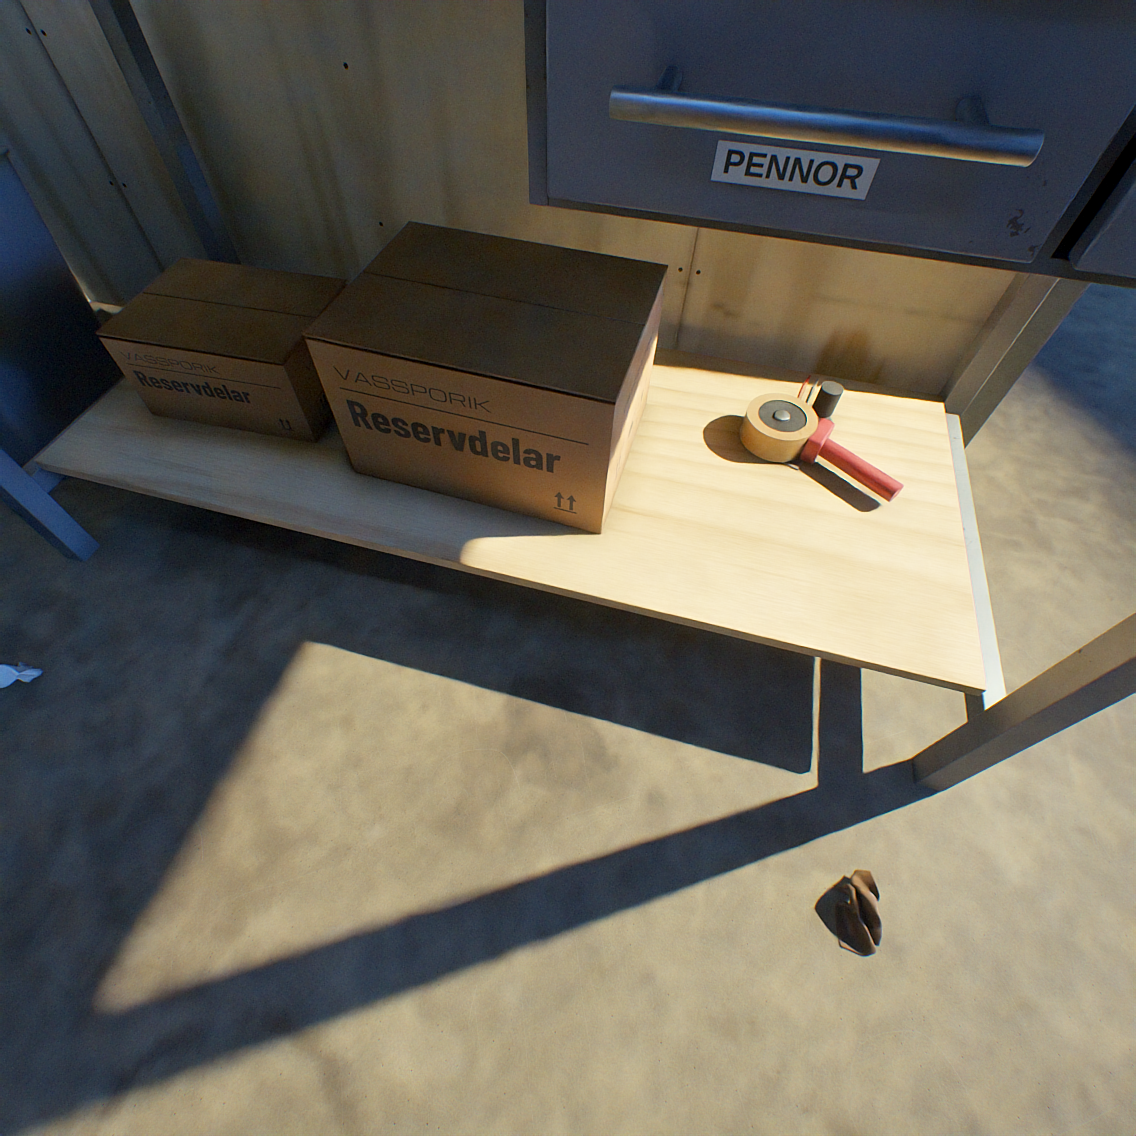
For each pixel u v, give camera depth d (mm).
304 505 910
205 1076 677
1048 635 1013
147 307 935
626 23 269
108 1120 655
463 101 969
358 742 899
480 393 736
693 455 978
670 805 850
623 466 942
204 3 960
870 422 1027
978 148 235
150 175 1230
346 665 972
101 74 1095
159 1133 649
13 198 970
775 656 987
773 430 935
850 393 1071
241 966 737
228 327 906
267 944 750
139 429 1004
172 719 918
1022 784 870
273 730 909
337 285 976
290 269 1319
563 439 753
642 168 313
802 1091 673
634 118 259
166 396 977
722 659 983
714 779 871
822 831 831
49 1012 709
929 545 874
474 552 860
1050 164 267
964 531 915
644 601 814
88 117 1168
